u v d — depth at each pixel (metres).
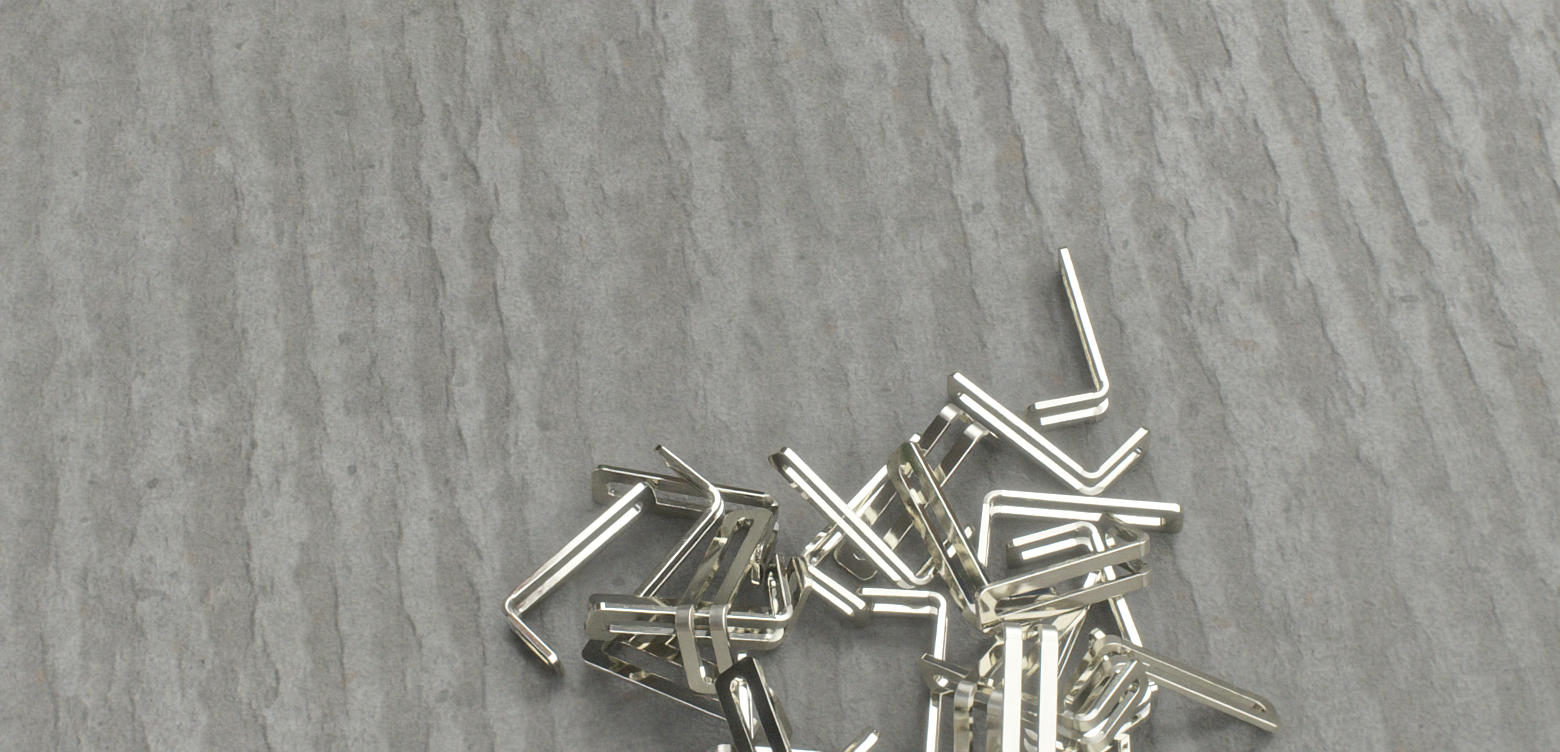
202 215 0.908
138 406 0.867
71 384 0.874
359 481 0.846
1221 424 0.836
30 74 0.947
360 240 0.897
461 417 0.857
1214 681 0.773
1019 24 0.928
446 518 0.837
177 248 0.901
